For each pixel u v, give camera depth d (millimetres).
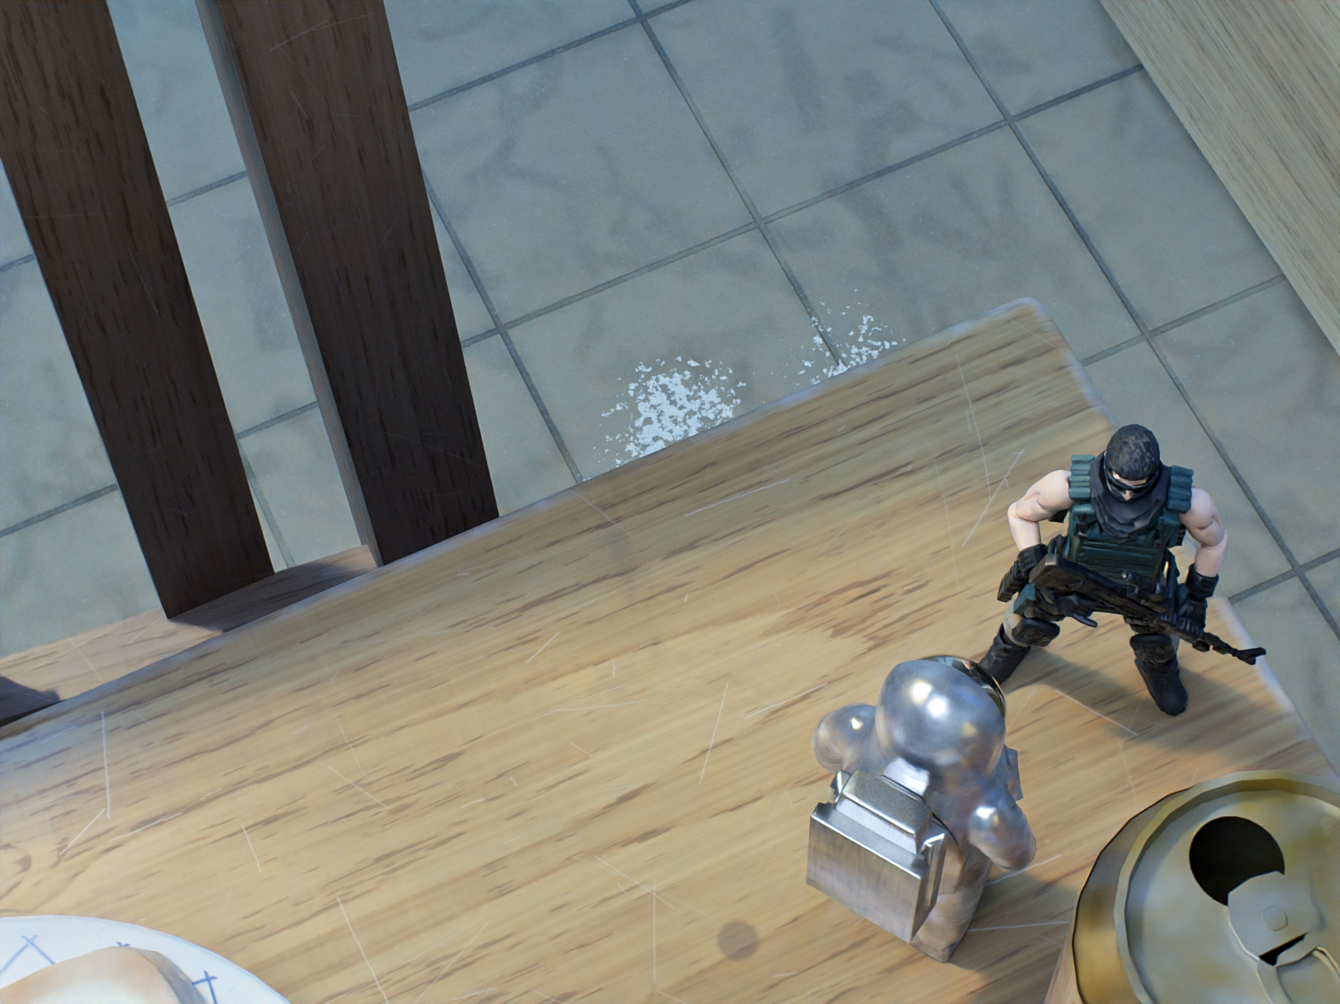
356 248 648
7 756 621
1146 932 472
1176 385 1453
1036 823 606
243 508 749
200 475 730
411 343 685
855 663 625
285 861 607
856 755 538
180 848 609
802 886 601
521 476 1440
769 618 630
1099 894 482
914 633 628
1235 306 1474
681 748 617
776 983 591
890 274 1489
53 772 618
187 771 618
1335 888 474
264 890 604
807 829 607
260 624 634
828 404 655
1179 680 614
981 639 626
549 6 1577
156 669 630
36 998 559
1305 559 1405
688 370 1466
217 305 1493
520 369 1469
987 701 515
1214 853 529
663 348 1473
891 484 645
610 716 621
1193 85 1429
